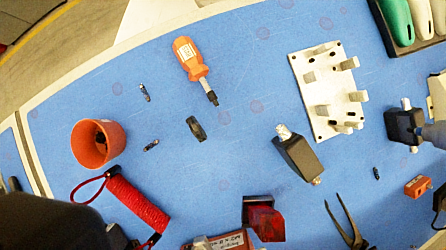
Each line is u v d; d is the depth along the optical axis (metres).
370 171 0.301
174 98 0.281
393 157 0.301
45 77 1.094
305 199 0.299
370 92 0.291
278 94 0.286
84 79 0.273
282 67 0.283
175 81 0.279
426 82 0.294
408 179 0.307
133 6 0.436
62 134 0.278
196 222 0.296
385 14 0.270
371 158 0.299
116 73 0.275
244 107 0.285
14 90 1.083
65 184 0.284
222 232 0.299
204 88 0.266
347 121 0.278
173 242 0.298
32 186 0.284
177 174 0.289
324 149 0.294
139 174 0.287
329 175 0.298
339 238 0.309
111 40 1.101
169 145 0.286
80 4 1.066
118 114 0.279
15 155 0.275
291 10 0.277
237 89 0.283
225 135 0.287
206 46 0.277
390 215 0.312
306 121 0.290
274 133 0.289
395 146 0.300
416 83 0.293
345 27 0.281
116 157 0.284
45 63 1.086
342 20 0.280
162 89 0.279
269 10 0.276
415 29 0.278
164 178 0.289
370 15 0.281
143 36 0.274
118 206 0.290
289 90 0.286
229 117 0.286
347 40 0.283
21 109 0.272
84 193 0.286
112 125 0.254
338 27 0.281
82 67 0.273
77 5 1.065
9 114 1.095
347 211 0.292
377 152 0.299
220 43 0.277
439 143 0.104
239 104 0.285
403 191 0.309
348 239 0.301
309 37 0.281
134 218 0.292
